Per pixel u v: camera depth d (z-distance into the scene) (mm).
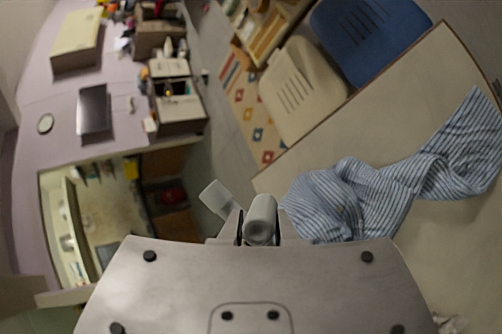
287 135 802
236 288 67
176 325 50
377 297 57
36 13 1349
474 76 150
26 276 709
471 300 149
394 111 283
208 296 63
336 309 56
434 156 224
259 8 763
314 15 567
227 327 52
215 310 58
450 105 200
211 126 2471
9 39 825
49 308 895
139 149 2260
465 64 157
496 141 136
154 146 2366
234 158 2185
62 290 1055
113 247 3228
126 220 3479
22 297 505
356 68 519
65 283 2087
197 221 3623
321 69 613
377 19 412
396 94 273
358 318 50
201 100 2513
